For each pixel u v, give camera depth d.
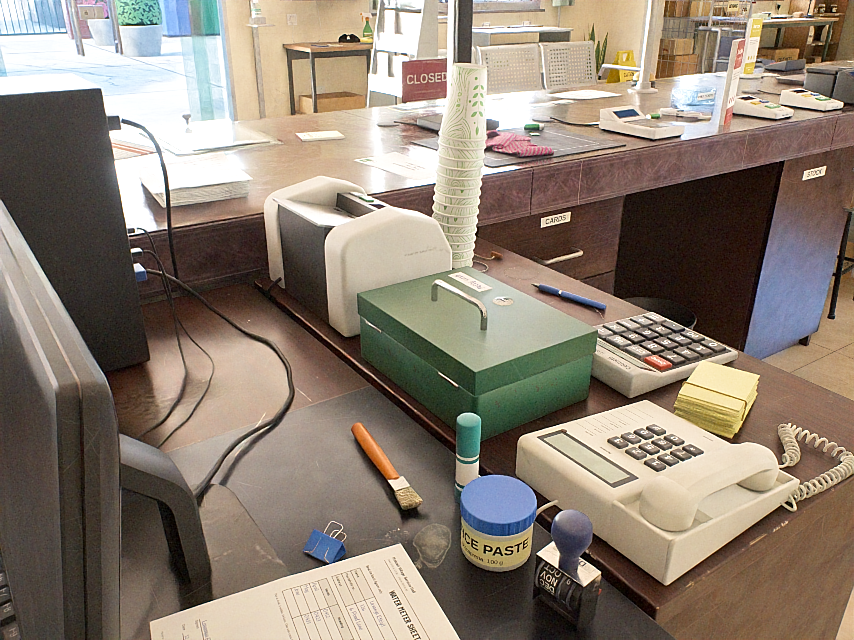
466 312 0.879
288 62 5.853
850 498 0.783
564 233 1.676
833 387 2.375
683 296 2.500
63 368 0.287
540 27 6.837
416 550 0.642
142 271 0.923
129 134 1.794
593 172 1.600
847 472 0.727
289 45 5.731
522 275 1.240
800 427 0.820
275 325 1.059
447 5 6.627
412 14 4.131
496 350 0.789
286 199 1.116
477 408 0.768
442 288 0.947
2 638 0.532
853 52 9.894
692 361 0.925
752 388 0.833
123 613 0.561
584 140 1.722
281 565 0.607
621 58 6.873
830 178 2.270
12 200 0.788
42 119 0.777
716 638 0.708
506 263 1.292
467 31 1.757
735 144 1.859
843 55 10.009
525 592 0.598
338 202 1.157
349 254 0.959
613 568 0.623
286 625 0.548
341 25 6.063
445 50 4.719
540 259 1.628
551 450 0.694
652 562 0.604
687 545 0.597
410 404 0.862
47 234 0.820
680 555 0.595
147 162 1.520
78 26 4.977
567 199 1.584
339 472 0.743
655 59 7.379
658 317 1.040
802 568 0.776
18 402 0.373
